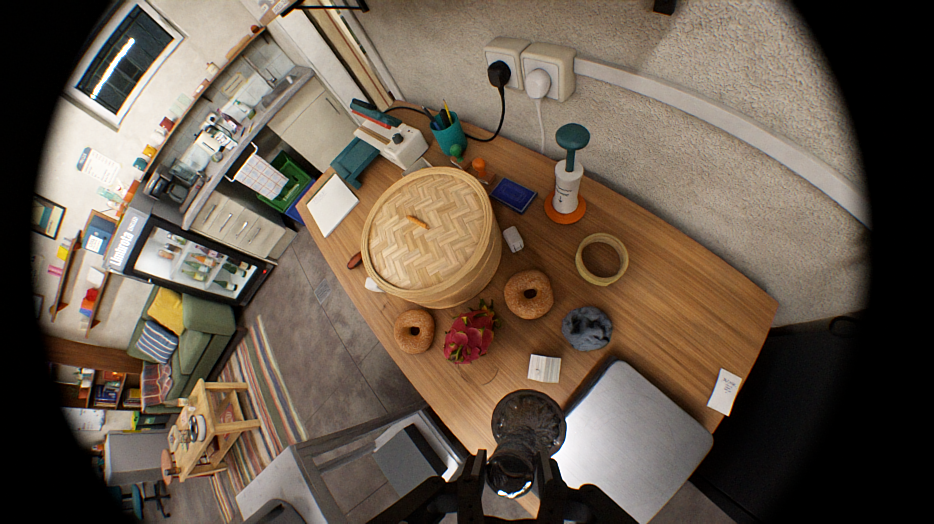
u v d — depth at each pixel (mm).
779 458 157
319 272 1823
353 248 617
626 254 372
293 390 1505
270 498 418
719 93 193
